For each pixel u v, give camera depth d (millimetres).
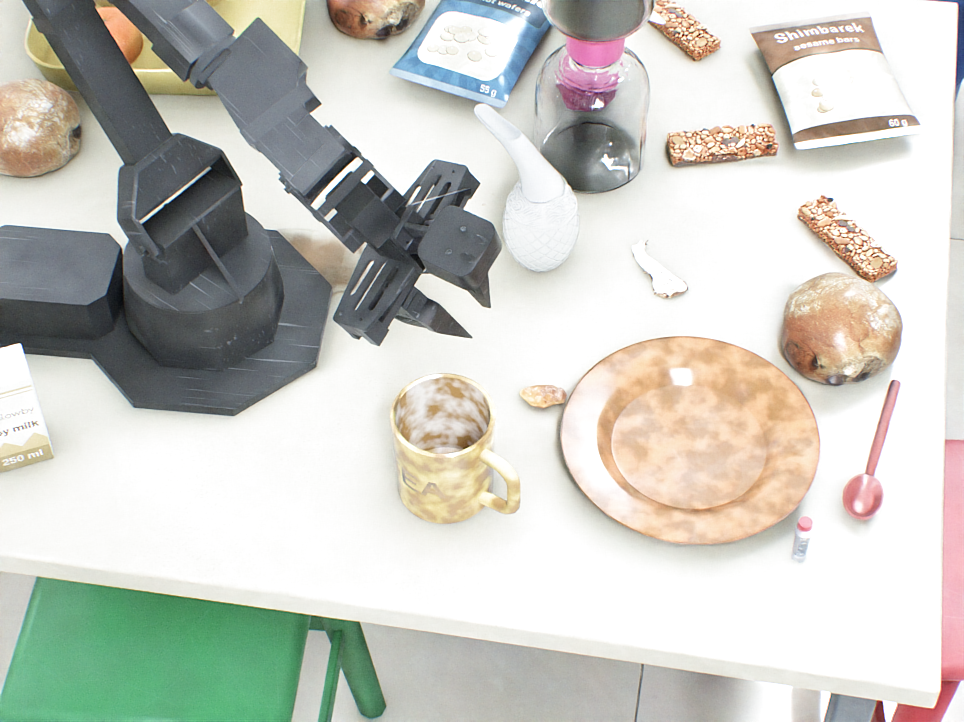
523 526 1503
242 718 1725
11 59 1850
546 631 1444
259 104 1339
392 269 1411
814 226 1692
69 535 1502
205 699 1737
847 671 1420
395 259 1412
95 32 1470
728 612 1452
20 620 2318
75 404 1584
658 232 1701
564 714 2230
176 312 1541
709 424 1559
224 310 1546
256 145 1339
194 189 1542
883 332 1567
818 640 1436
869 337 1565
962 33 2559
